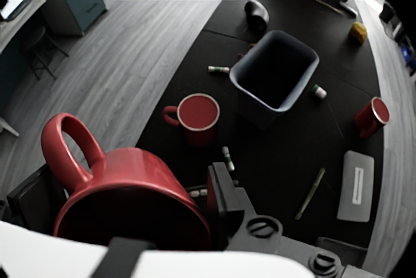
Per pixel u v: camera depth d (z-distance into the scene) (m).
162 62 1.526
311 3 0.708
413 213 0.948
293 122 0.503
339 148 0.471
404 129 1.231
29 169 1.268
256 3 0.600
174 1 1.843
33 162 1.288
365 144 0.469
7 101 1.535
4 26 0.923
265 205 0.436
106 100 1.433
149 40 1.629
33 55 1.683
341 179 0.442
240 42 0.606
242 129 0.502
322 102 0.520
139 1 1.898
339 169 0.451
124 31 1.706
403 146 1.177
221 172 0.085
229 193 0.069
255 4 0.599
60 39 1.797
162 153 0.490
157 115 0.526
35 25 1.505
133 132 1.330
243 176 0.462
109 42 1.667
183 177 0.468
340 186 0.436
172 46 1.584
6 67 1.364
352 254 0.364
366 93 0.531
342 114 0.505
